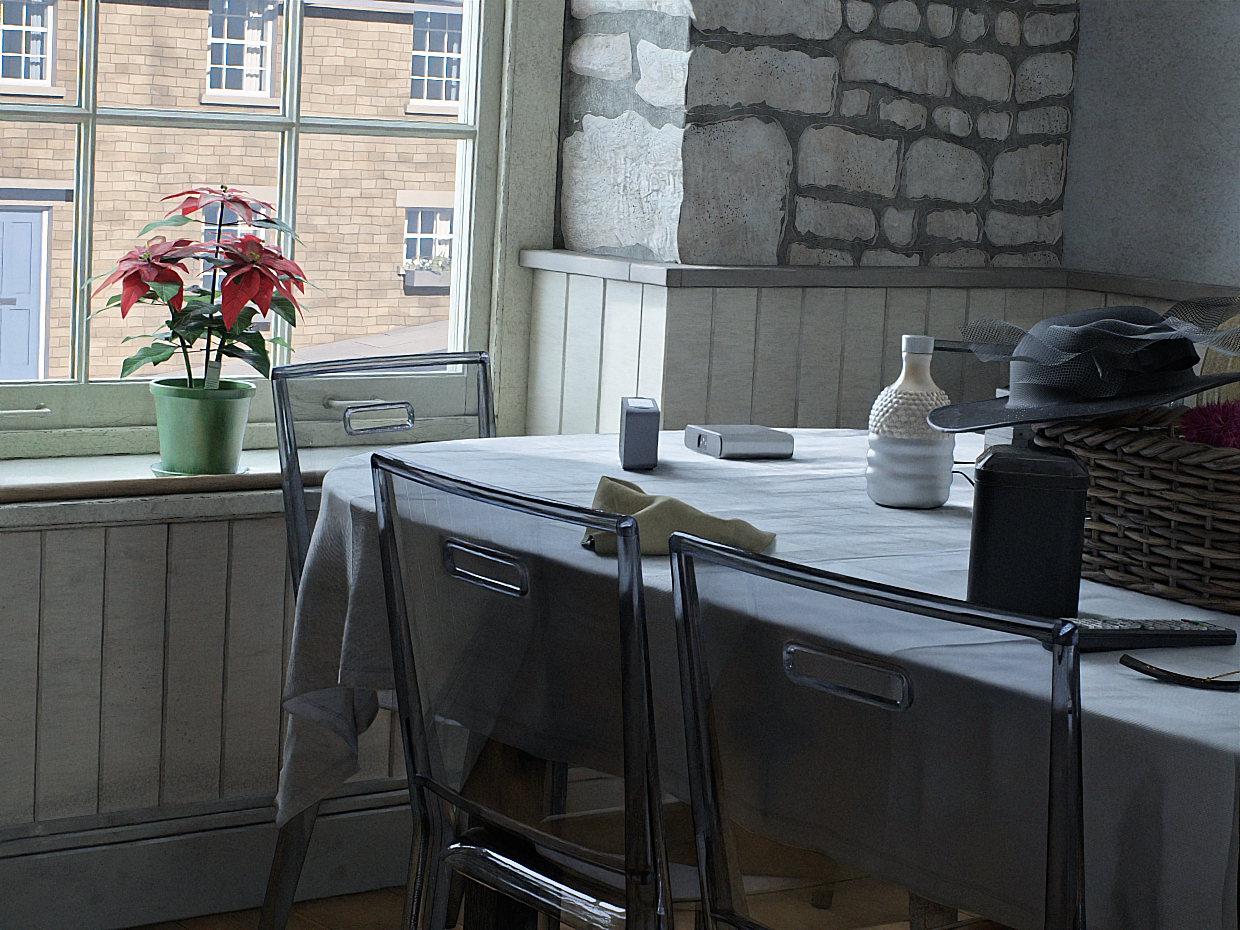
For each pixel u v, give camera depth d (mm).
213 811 3998
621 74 4546
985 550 2524
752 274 4446
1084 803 2193
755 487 3322
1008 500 2514
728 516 3077
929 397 3195
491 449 3540
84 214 4202
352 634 3009
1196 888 2093
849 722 2403
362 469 3281
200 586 3944
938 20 4720
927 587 2683
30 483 3754
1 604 3760
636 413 3391
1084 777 2191
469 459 3434
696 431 3620
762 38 4508
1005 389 3748
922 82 4725
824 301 4587
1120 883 2165
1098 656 2383
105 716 3880
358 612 3010
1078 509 2511
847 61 4624
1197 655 2412
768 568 2726
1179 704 2196
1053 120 4930
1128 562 2722
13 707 3792
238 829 4020
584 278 4561
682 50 4426
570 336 4598
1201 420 2686
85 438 4213
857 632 2424
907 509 3206
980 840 2286
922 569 2780
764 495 3258
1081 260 4956
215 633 3970
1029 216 4923
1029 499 2512
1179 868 2104
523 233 4658
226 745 4006
